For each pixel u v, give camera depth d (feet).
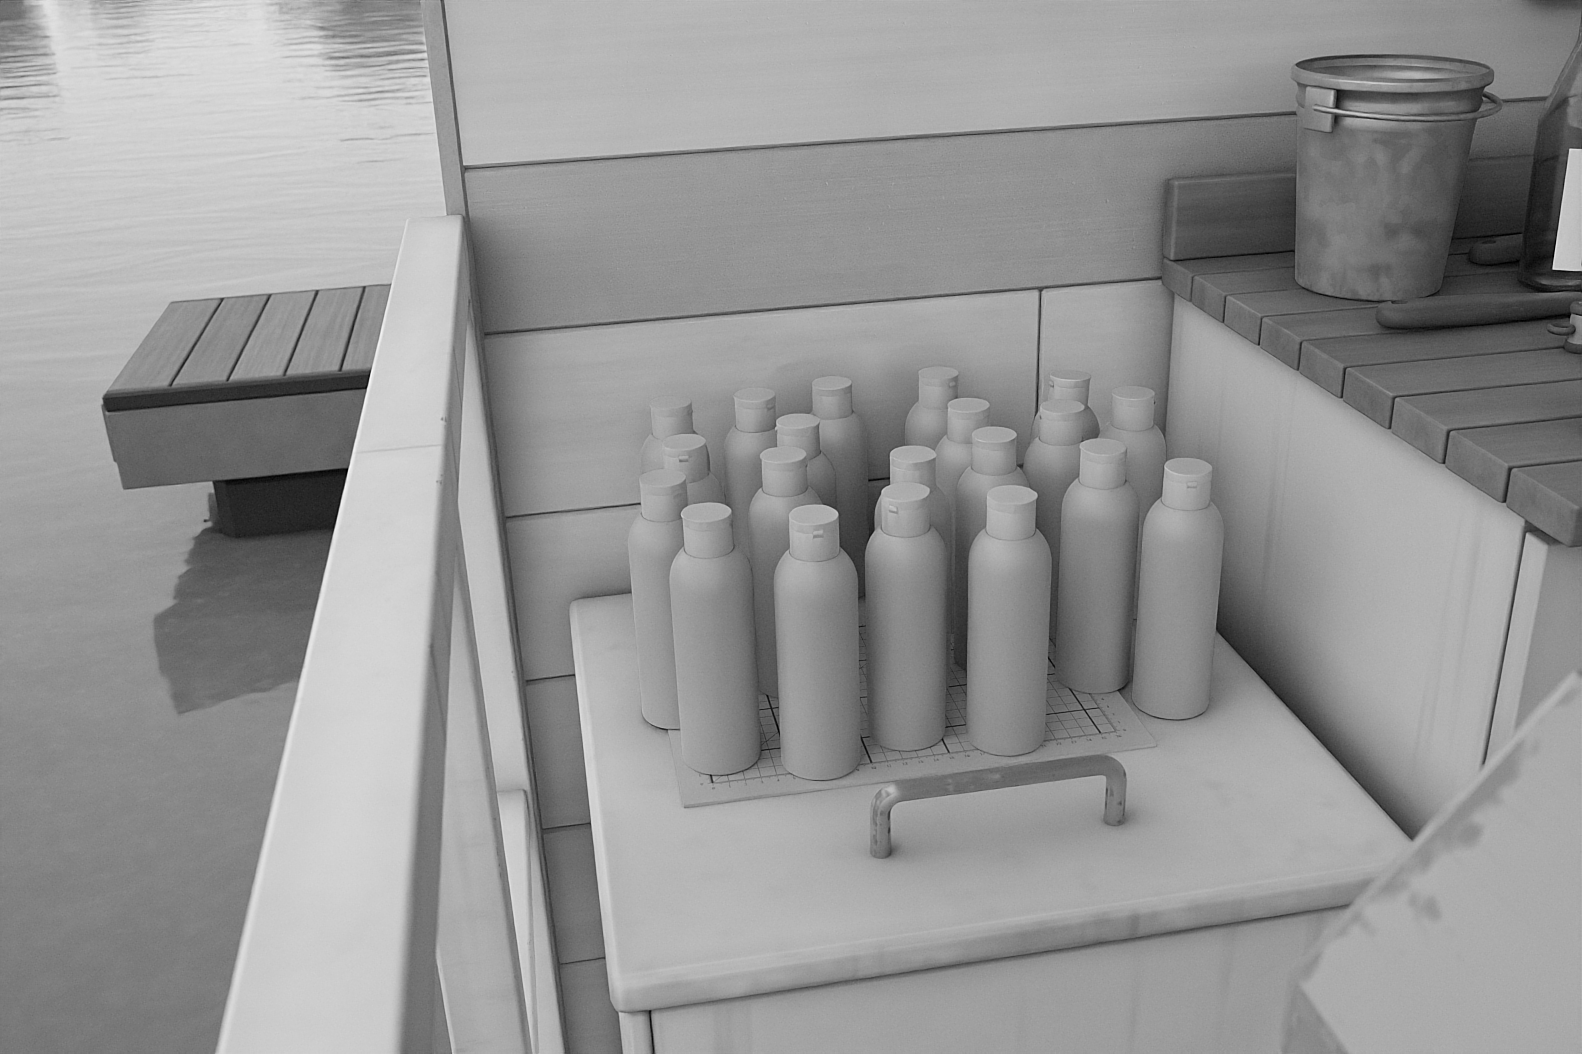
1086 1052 2.874
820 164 3.642
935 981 2.739
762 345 3.796
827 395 3.655
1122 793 2.911
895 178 3.687
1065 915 2.709
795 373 3.840
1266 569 3.553
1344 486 3.159
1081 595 3.287
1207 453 3.810
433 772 1.479
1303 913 2.838
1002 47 3.606
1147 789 3.046
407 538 1.854
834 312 3.794
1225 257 3.835
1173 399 3.983
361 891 1.221
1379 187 3.313
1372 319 3.315
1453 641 2.821
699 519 2.946
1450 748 2.866
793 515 2.948
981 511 3.304
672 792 3.097
